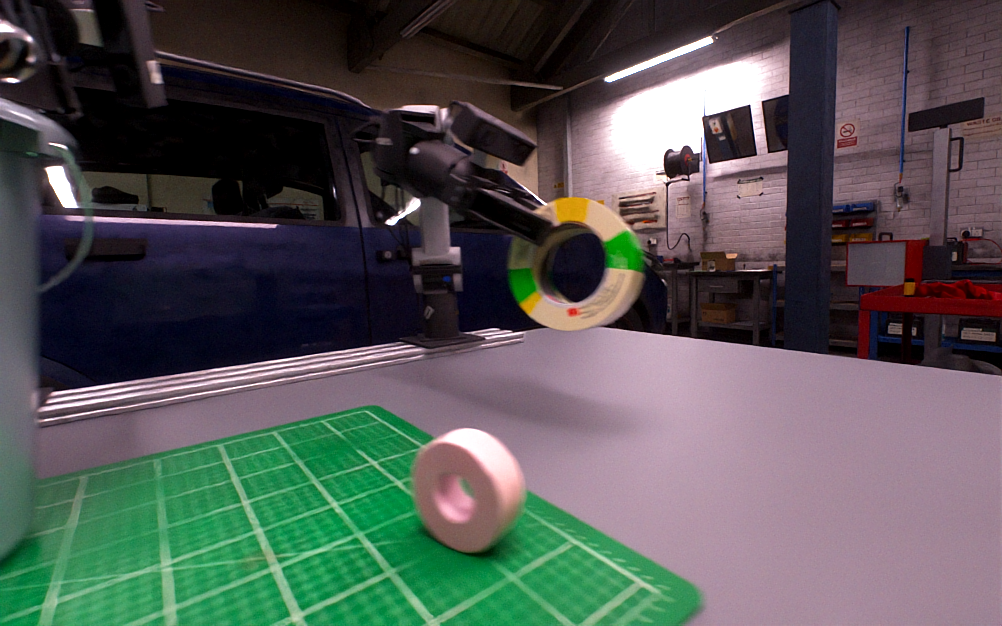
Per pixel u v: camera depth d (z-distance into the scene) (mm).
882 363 728
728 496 345
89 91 1264
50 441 501
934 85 4182
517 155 509
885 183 4501
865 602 237
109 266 1183
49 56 396
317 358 824
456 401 599
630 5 5892
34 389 306
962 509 318
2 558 279
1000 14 3846
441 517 288
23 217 286
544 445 449
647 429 482
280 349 1449
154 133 2120
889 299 1505
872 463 391
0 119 263
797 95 2561
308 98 1660
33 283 301
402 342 939
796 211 2611
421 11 4525
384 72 6183
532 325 2160
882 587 248
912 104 4305
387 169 524
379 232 1656
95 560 287
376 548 290
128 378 1215
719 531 302
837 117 4749
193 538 307
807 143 2544
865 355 1566
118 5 397
